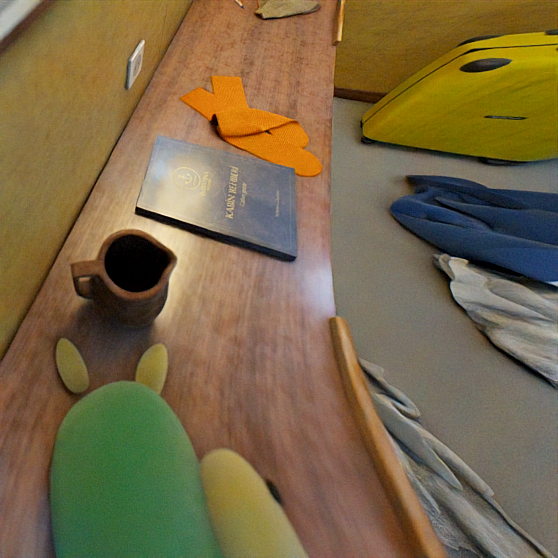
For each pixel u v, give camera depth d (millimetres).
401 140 1601
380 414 1049
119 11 574
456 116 1480
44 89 412
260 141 838
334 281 1300
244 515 415
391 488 492
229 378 542
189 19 1233
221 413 519
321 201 723
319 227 687
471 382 1174
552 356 1183
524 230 1338
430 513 1034
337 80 1853
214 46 1114
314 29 1126
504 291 1274
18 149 400
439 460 1012
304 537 478
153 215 731
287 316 590
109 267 639
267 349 563
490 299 1236
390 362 1174
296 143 823
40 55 377
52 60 407
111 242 532
